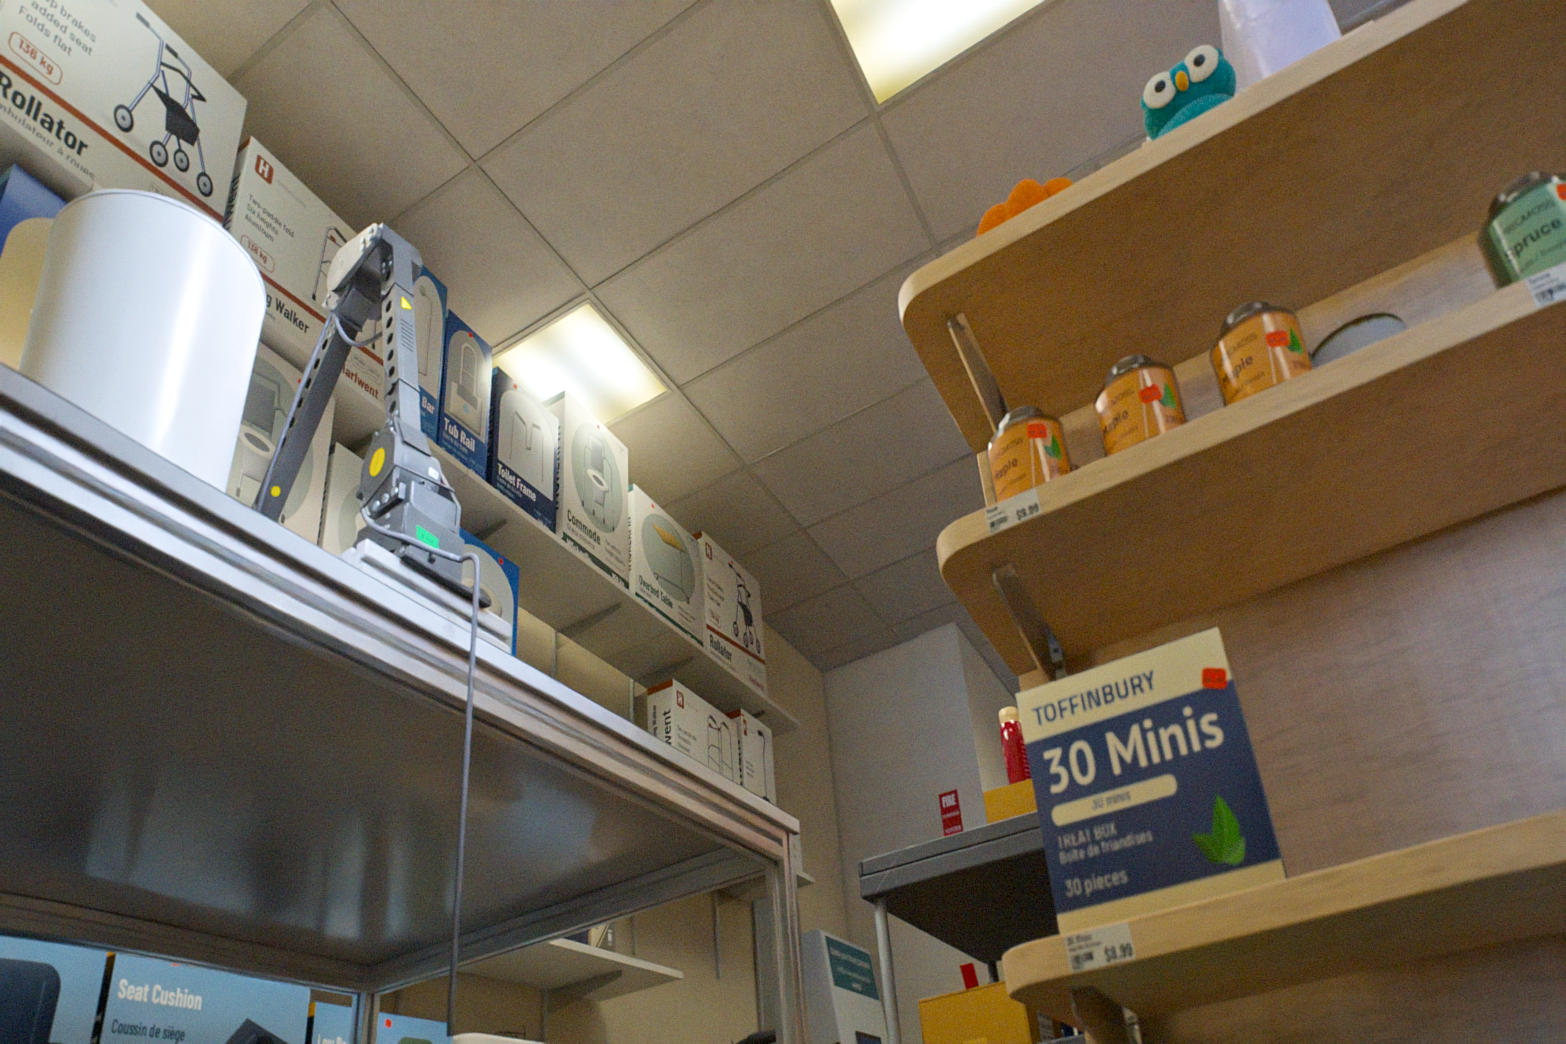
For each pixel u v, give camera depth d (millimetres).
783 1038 1675
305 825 1546
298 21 2854
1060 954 794
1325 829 1005
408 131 3168
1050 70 3236
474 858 1748
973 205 3628
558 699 1305
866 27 3046
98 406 983
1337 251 1101
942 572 987
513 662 1244
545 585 3717
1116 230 1044
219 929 1917
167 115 2505
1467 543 1022
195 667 1140
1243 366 899
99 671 1126
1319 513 972
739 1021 4544
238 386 1135
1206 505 939
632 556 4019
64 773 1321
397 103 3090
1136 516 942
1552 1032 872
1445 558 1028
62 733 1233
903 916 2152
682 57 3065
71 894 1687
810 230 3633
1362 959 881
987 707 6342
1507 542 1004
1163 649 851
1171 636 1142
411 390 1377
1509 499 990
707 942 4465
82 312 1018
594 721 1367
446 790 1497
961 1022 1882
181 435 1032
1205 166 991
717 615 4545
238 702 1215
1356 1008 944
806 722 6065
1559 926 845
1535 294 774
